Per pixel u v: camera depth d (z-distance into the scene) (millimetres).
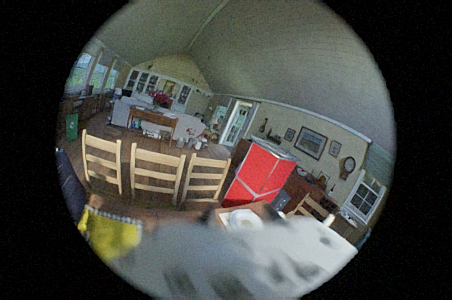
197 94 7119
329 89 1439
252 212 805
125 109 2300
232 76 4287
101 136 1509
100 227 139
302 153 2408
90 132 1257
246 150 3425
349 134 1386
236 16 1609
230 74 4283
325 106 1804
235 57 3214
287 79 2323
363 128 972
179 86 6316
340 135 1602
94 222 128
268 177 1085
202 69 6008
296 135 2635
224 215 679
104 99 2352
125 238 206
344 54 587
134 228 292
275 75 2560
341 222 974
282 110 3113
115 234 182
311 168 2124
